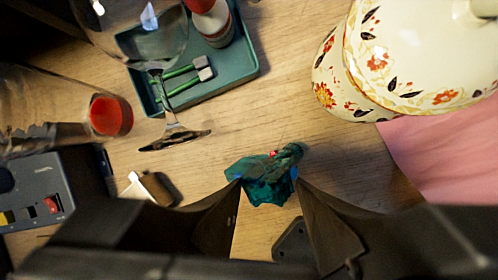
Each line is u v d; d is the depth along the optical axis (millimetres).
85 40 194
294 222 186
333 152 176
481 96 74
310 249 182
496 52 63
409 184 168
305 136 179
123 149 218
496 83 68
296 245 184
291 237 184
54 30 214
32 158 190
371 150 170
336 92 111
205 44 181
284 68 175
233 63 179
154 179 205
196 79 180
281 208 193
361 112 110
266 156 188
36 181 193
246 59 176
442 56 66
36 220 200
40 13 150
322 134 176
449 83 69
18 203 202
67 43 213
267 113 183
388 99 81
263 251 203
